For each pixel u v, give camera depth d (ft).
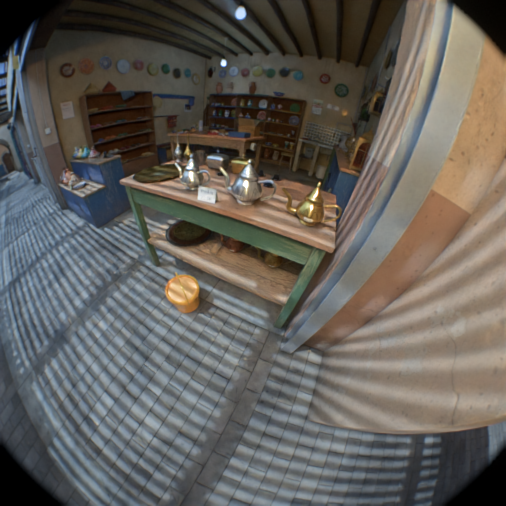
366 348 1.840
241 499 1.067
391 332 1.506
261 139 8.043
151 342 2.926
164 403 2.138
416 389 0.797
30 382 1.308
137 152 9.973
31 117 2.649
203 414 2.135
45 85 2.339
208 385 2.537
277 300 3.006
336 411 1.627
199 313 3.616
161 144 10.729
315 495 1.085
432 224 1.066
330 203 2.685
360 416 1.192
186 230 4.121
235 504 0.987
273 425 2.107
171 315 3.461
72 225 5.228
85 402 1.650
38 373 1.539
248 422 2.138
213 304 3.854
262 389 2.601
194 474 1.314
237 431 1.988
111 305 3.300
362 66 6.966
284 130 12.626
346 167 3.371
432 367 0.769
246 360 2.991
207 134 7.077
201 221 2.509
